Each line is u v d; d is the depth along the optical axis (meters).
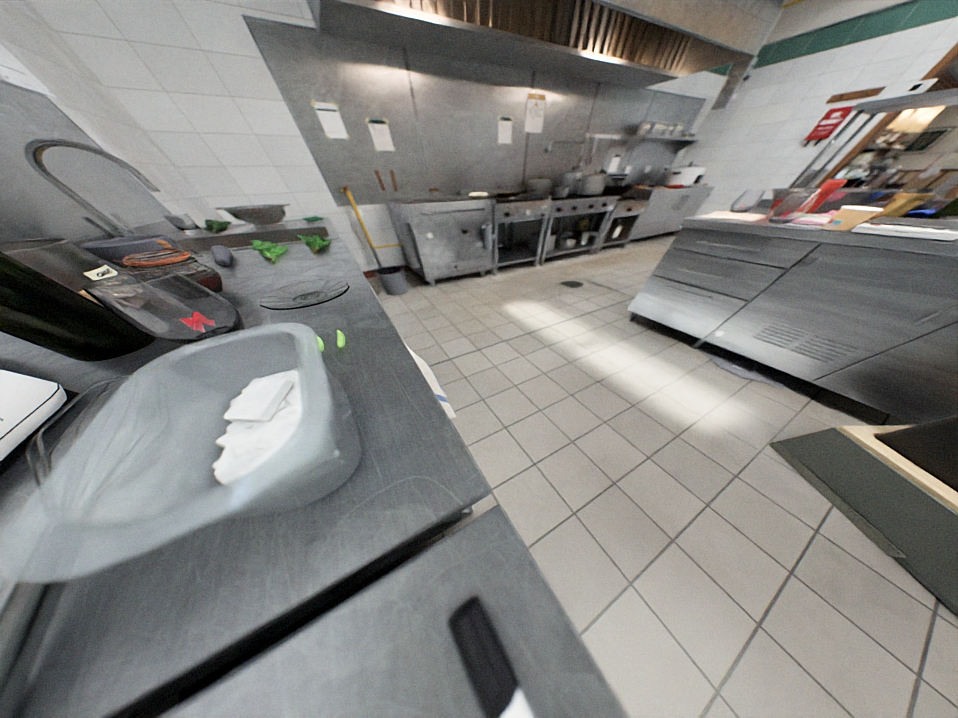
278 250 0.713
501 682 0.092
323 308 0.401
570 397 1.108
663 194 2.860
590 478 0.810
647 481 0.798
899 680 0.478
